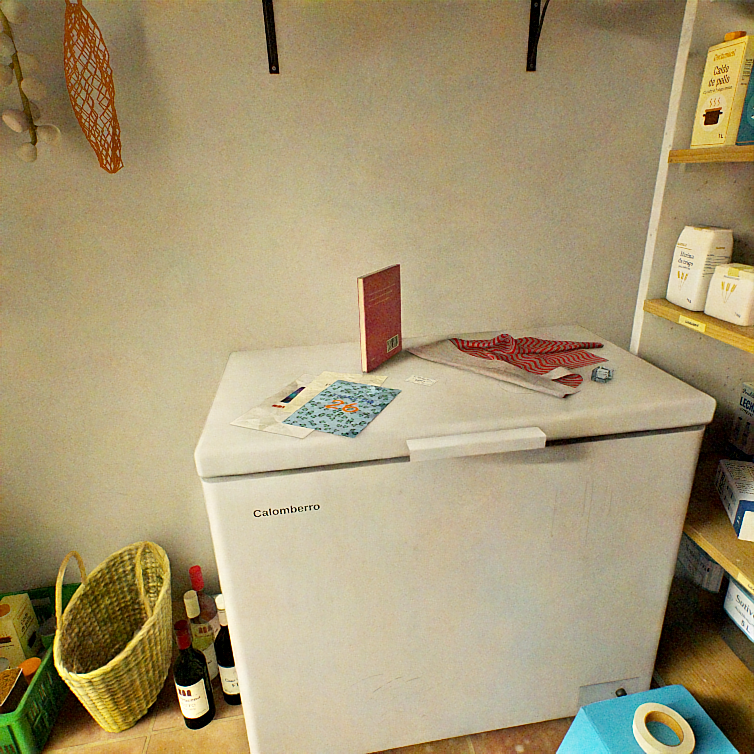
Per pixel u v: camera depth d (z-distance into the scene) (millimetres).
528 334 1368
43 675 1278
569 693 1218
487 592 1065
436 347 1255
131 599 1538
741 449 1348
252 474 900
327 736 1144
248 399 1036
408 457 936
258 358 1260
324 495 921
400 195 1331
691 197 1158
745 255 1230
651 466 1011
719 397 1369
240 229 1301
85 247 1263
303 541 949
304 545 953
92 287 1298
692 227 1125
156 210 1257
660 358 1297
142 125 1189
